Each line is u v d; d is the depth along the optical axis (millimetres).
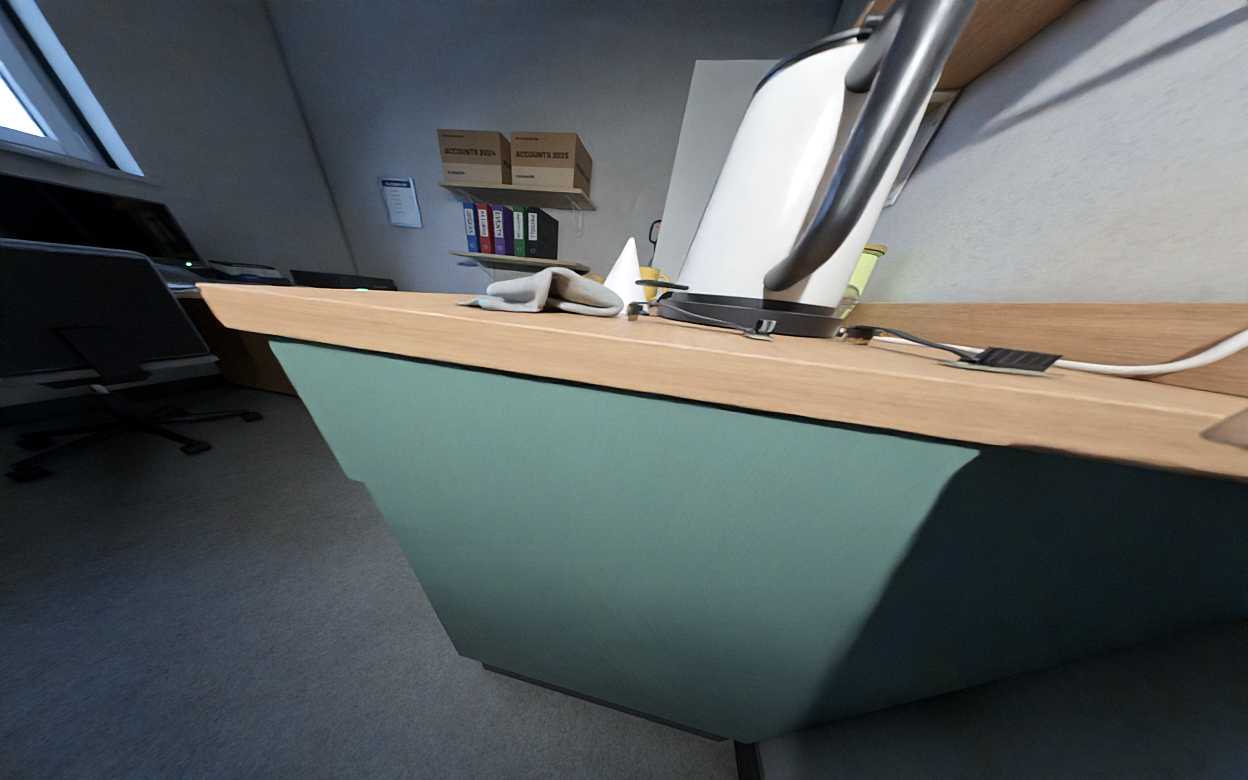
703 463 145
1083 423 95
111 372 826
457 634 427
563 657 382
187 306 1315
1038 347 218
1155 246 193
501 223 1464
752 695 315
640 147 1393
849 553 159
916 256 391
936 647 193
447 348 131
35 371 749
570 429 151
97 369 804
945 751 227
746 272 211
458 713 484
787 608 203
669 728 493
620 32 1205
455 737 458
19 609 556
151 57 1151
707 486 153
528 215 1419
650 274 519
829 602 189
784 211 190
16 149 953
